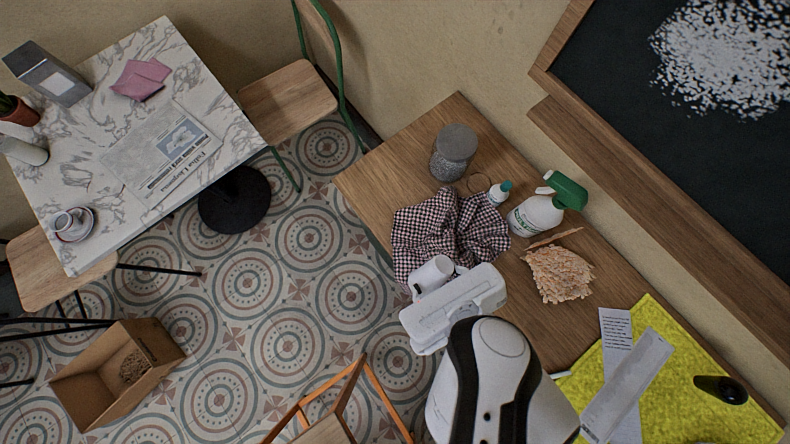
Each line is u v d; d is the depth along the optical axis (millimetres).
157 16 1165
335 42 1017
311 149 1789
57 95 978
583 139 545
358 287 1576
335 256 1620
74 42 1072
